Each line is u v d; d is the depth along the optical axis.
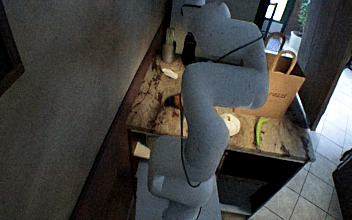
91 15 0.485
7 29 0.239
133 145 1.185
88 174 0.659
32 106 0.345
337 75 0.800
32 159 0.366
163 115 1.040
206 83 0.395
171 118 1.031
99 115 0.672
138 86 1.131
